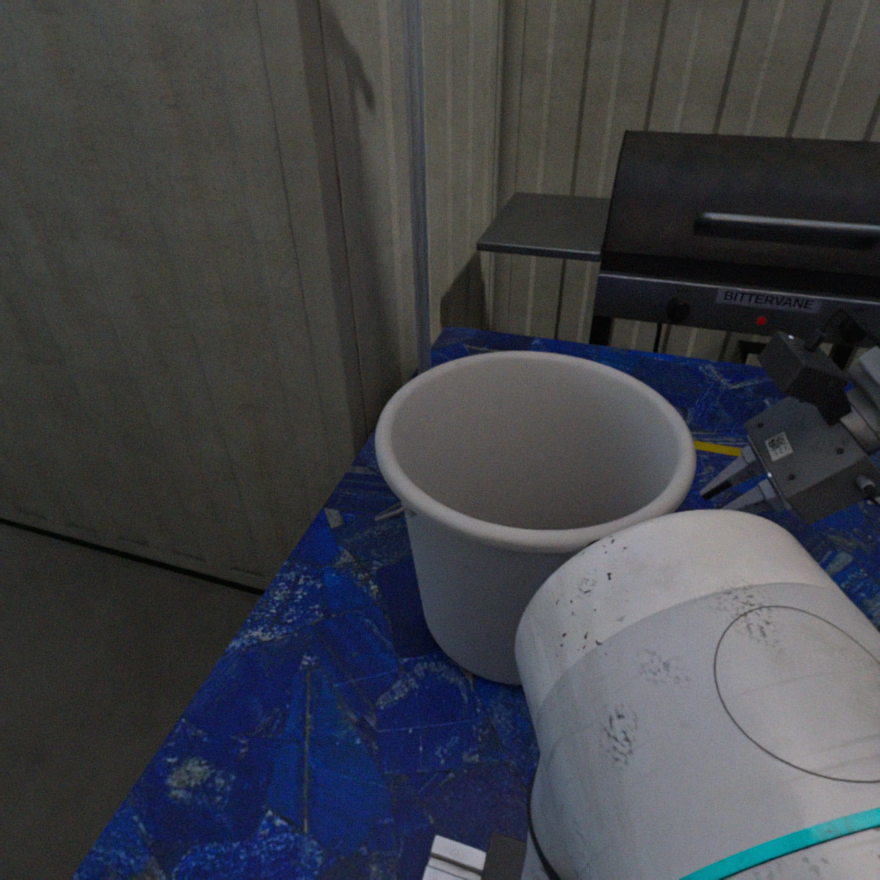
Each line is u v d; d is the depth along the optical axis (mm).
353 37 913
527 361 680
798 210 1179
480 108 1669
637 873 146
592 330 1439
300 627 722
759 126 1668
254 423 1268
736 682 155
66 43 898
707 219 1173
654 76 1672
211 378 1216
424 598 654
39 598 1671
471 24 1452
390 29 1029
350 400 1141
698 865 135
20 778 1285
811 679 152
